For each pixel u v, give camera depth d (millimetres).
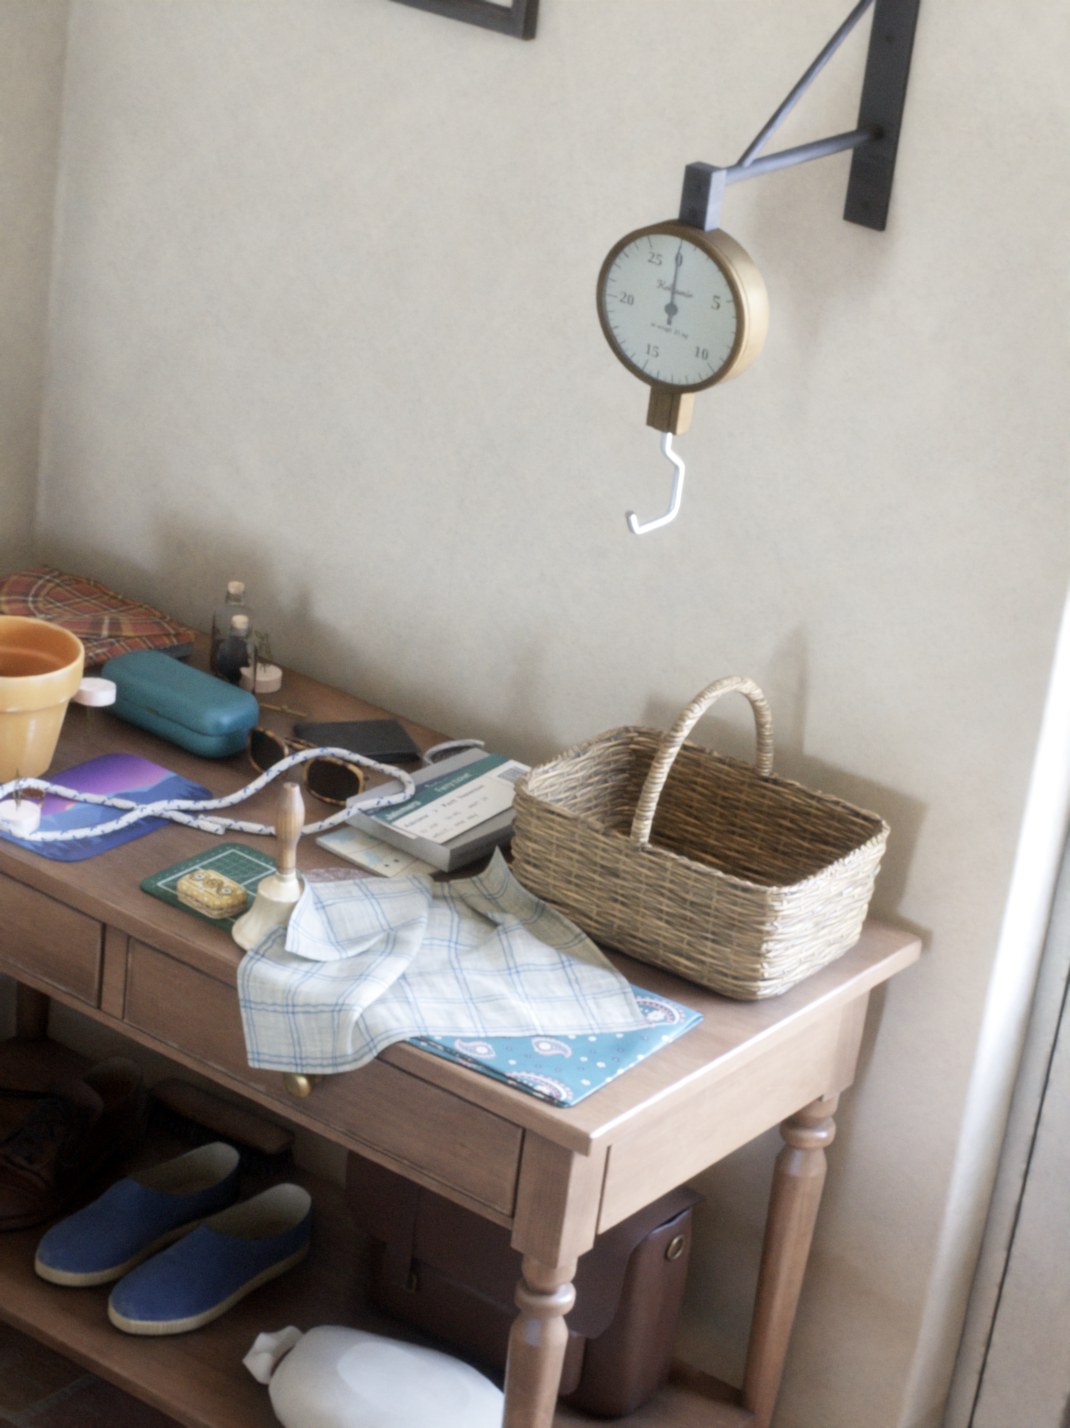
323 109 3616
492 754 3638
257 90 3659
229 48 3664
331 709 3770
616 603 3588
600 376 3513
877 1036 3559
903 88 3203
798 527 3429
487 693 3724
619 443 3525
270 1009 3275
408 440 3683
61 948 3478
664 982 3339
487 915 3391
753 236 3357
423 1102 3250
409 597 3747
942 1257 3604
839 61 3242
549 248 3502
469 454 3641
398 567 3744
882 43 3200
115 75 3769
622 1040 3230
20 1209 3853
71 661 3571
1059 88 3117
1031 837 3391
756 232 3353
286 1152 4030
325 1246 3893
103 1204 3819
